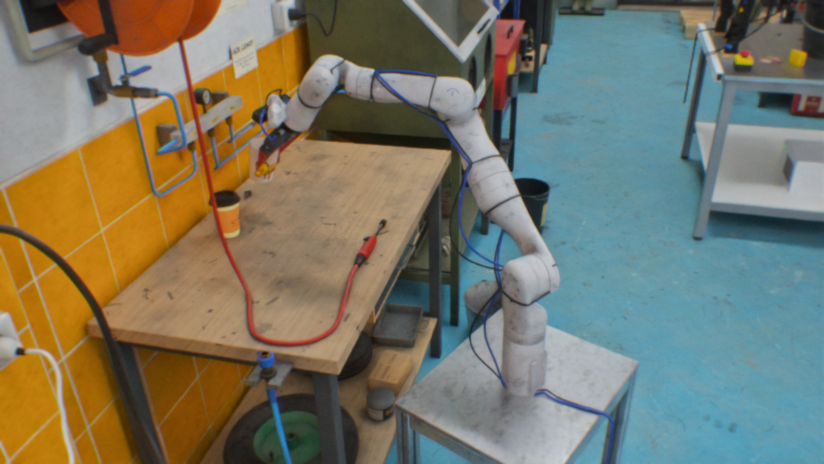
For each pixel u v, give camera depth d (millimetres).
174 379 1852
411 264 2786
